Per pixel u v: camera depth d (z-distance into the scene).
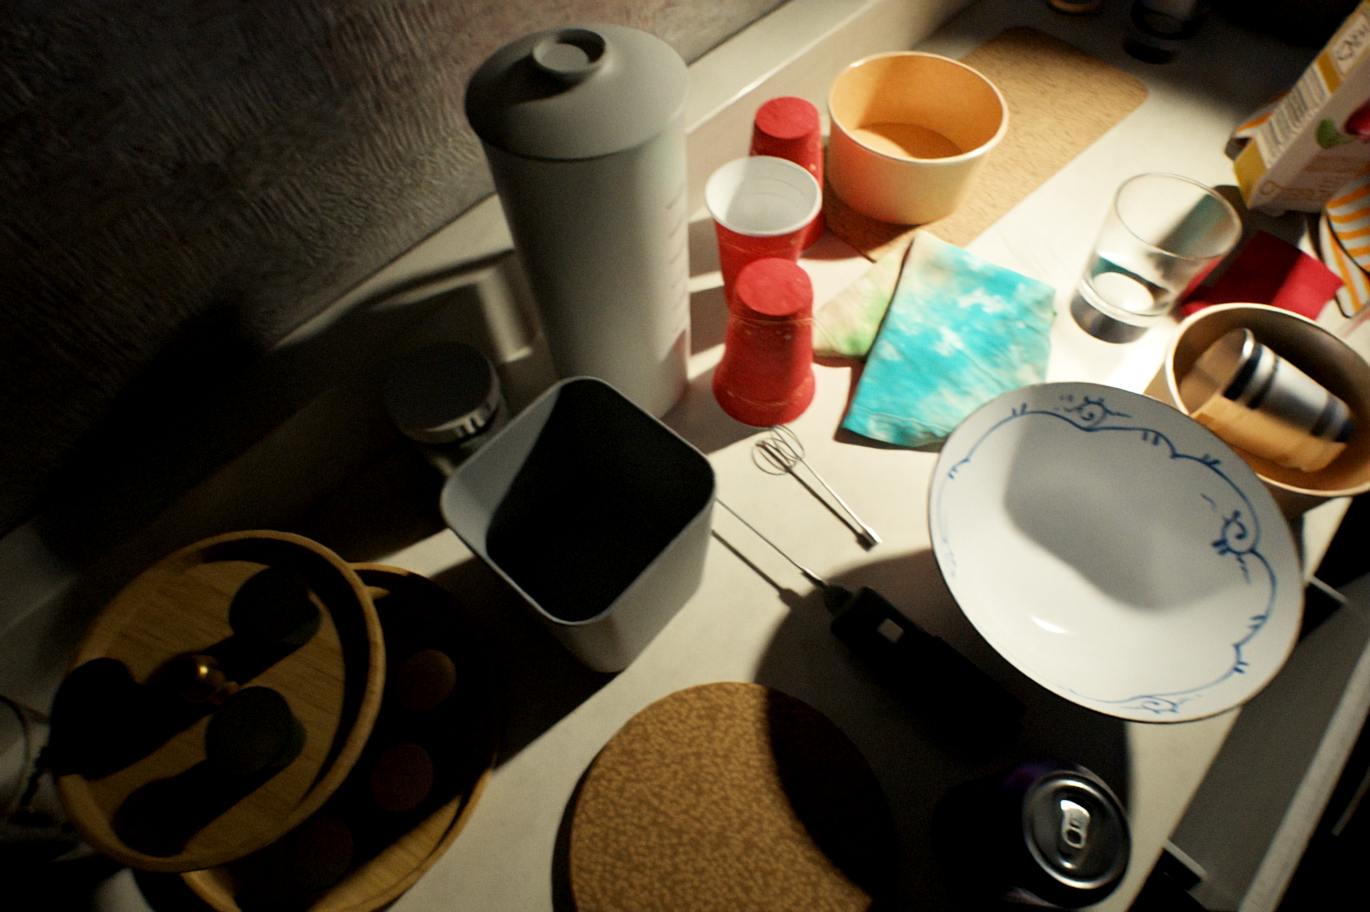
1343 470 0.475
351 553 0.501
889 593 0.476
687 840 0.399
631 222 0.374
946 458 0.423
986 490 0.459
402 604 0.475
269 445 0.452
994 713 0.413
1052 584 0.456
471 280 0.502
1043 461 0.465
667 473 0.429
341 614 0.354
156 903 0.397
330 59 0.398
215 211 0.402
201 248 0.408
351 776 0.423
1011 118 0.705
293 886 0.395
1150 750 0.422
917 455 0.526
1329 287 0.577
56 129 0.323
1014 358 0.546
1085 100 0.717
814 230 0.617
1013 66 0.747
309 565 0.367
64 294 0.368
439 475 0.484
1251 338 0.468
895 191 0.604
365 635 0.348
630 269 0.402
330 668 0.341
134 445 0.444
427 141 0.477
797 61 0.626
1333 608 0.582
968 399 0.531
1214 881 0.468
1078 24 0.789
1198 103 0.716
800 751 0.421
